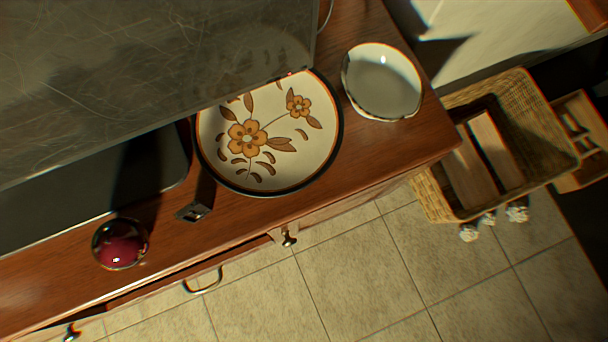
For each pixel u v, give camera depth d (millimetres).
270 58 492
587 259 1080
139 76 412
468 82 1108
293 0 400
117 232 496
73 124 444
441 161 1066
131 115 480
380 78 615
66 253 562
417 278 1068
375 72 618
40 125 418
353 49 588
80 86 386
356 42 654
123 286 551
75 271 556
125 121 488
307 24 454
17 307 542
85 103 416
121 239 494
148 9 328
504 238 1097
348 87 586
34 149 458
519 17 771
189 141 608
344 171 594
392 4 714
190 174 594
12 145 431
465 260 1081
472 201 1024
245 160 587
